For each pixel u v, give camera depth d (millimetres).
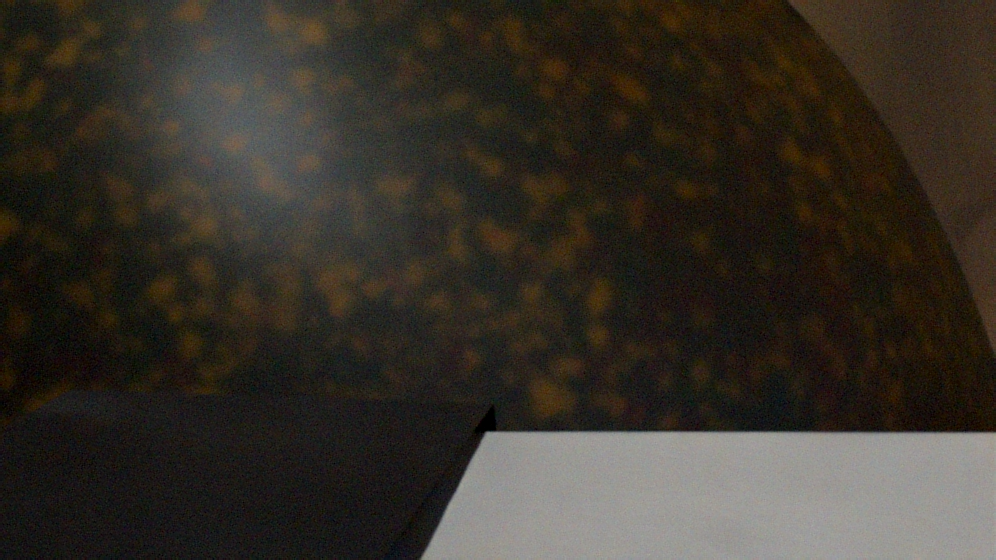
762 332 135
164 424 88
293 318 128
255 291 128
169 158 129
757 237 137
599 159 134
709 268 135
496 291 130
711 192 136
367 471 81
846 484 86
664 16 141
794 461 89
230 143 130
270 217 129
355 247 129
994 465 88
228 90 130
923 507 83
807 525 81
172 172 129
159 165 129
